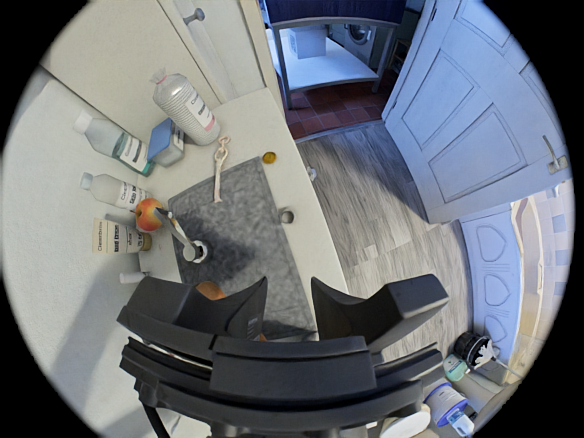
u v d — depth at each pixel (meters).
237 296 0.081
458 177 0.576
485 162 0.363
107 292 0.160
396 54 1.046
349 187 1.081
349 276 0.965
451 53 0.246
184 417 0.125
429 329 0.757
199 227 0.241
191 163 0.276
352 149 1.136
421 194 0.962
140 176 0.300
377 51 1.071
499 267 0.456
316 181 1.122
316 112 1.251
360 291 0.932
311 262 0.212
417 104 0.679
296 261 0.215
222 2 0.199
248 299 0.079
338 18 0.494
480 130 0.331
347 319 0.053
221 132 0.280
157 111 0.275
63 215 0.105
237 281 0.215
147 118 0.275
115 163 0.244
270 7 0.402
